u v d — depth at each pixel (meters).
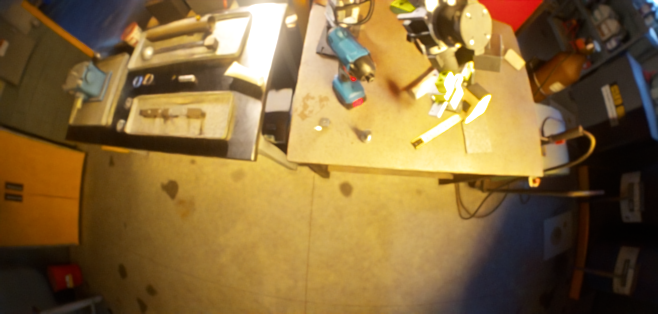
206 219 1.418
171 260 1.346
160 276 1.312
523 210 1.403
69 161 1.255
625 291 0.550
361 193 1.454
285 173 1.484
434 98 0.364
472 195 1.439
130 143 0.708
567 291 1.211
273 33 0.790
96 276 1.256
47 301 0.708
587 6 1.164
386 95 0.666
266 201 1.447
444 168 0.620
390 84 0.673
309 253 1.377
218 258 1.362
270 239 1.396
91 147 1.543
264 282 1.333
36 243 0.707
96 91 0.715
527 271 1.296
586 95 1.371
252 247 1.383
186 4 1.009
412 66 0.687
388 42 0.707
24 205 0.643
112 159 1.513
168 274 1.320
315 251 1.380
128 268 1.307
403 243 1.384
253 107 0.726
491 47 0.268
